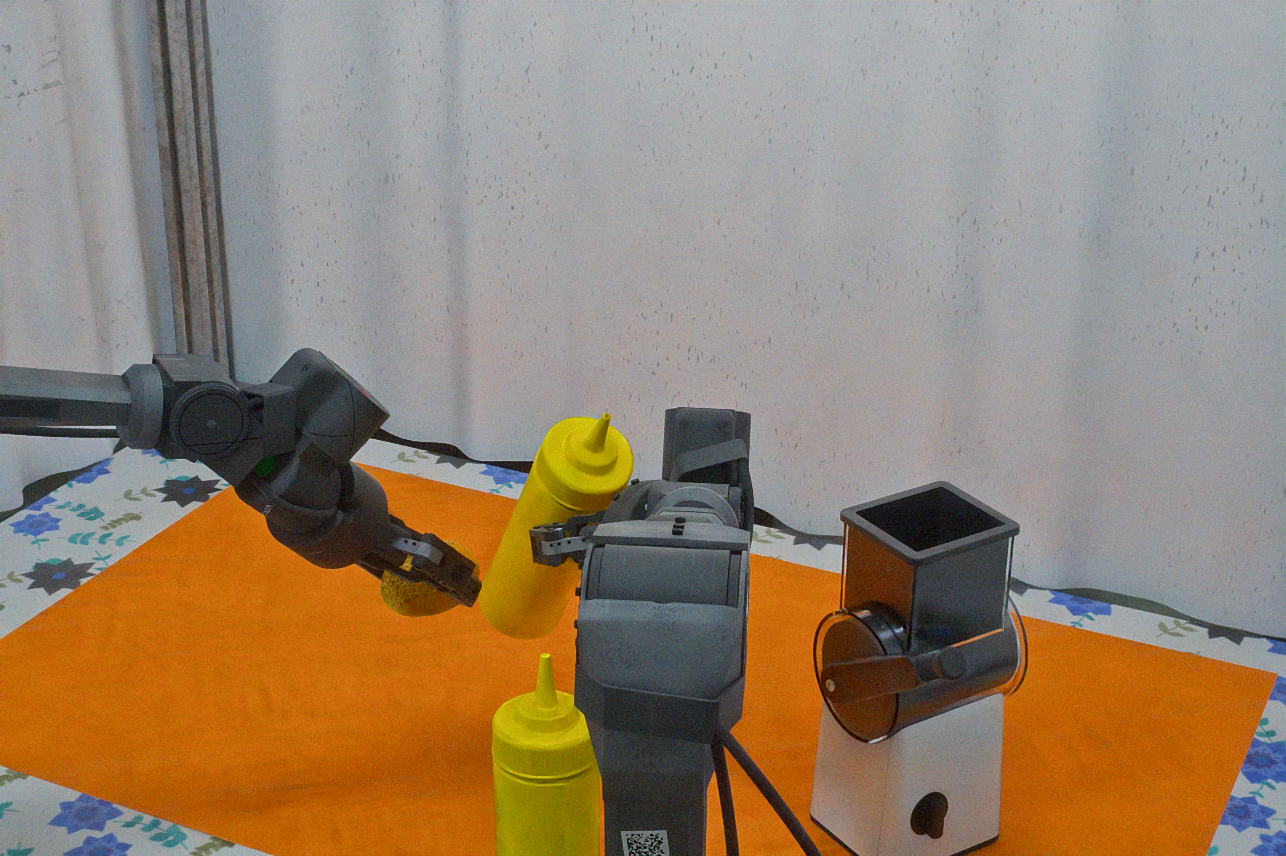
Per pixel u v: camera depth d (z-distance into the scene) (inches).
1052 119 71.12
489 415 86.21
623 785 40.61
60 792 65.18
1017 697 70.60
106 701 69.94
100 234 85.31
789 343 79.07
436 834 63.34
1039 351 74.39
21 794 65.05
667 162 78.55
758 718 69.34
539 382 85.58
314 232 86.88
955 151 73.18
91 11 81.75
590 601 40.71
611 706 40.25
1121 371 73.82
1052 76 70.60
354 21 82.73
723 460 53.13
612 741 40.45
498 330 84.65
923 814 60.77
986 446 77.81
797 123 75.51
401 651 73.07
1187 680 71.64
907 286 76.26
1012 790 65.64
